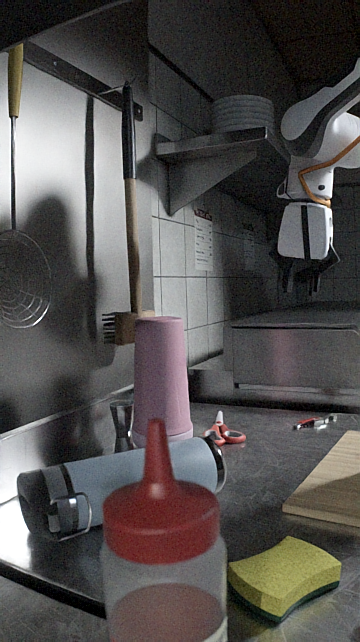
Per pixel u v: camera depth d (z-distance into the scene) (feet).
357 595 1.178
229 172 3.712
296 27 7.180
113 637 0.644
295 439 2.610
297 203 2.703
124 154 2.883
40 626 1.047
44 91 2.476
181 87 4.195
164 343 2.208
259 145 3.468
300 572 1.197
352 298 9.646
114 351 3.243
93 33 2.860
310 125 2.193
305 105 2.202
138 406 2.270
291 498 1.782
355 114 9.161
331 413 3.092
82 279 2.898
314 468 2.167
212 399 3.633
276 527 1.629
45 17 0.969
